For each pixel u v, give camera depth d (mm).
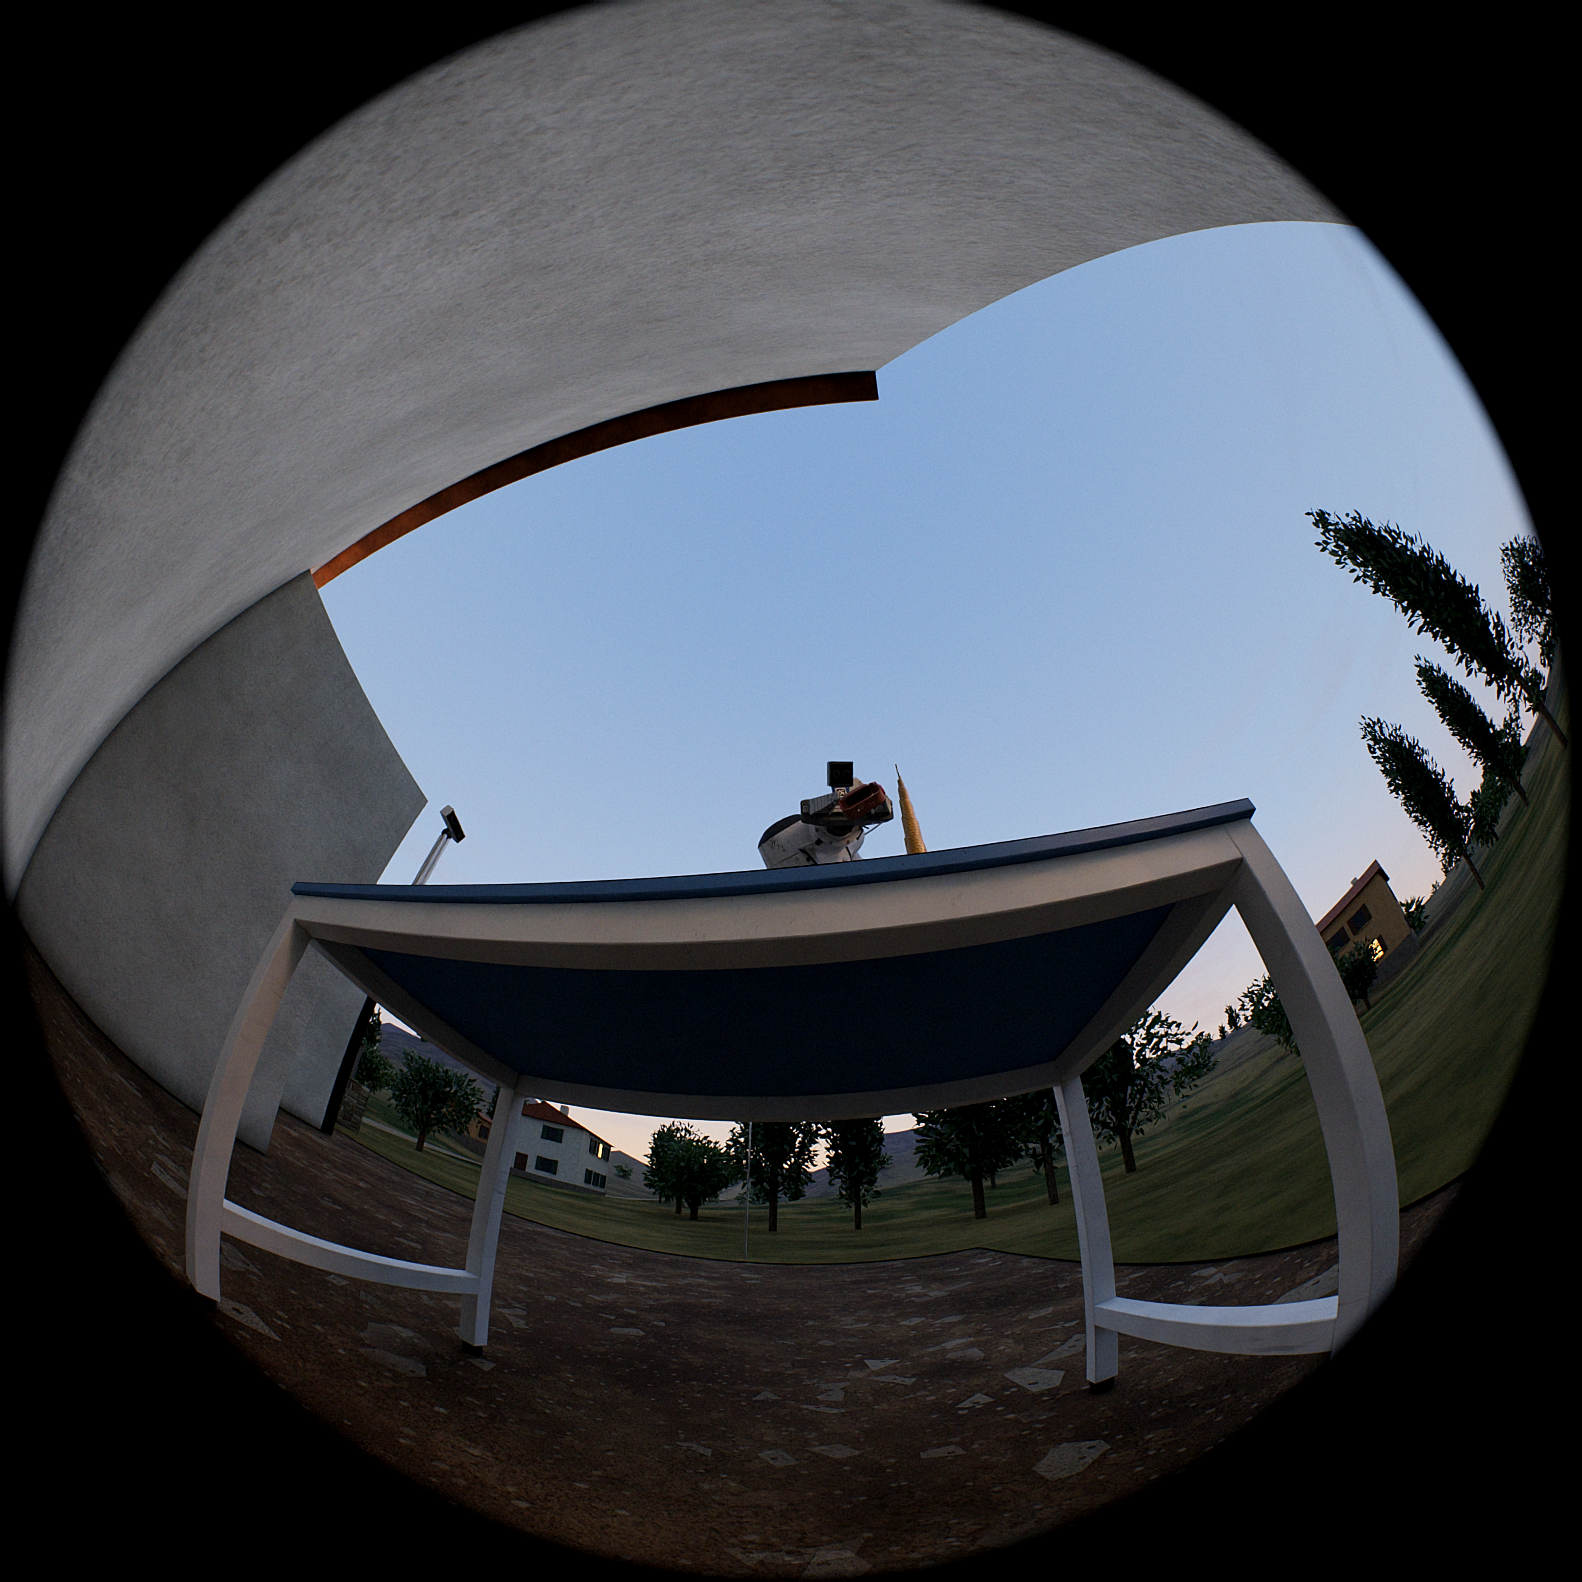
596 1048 749
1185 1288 495
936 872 413
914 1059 742
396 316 179
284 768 1589
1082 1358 391
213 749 1125
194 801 1000
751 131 98
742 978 539
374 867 2194
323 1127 2953
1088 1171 625
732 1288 1960
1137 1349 314
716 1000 581
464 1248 1333
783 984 547
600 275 279
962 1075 832
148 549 142
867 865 424
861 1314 1302
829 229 256
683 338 623
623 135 81
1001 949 503
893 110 73
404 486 1084
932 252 304
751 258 317
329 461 423
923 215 217
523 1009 661
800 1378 610
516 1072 959
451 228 108
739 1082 830
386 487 927
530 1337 589
